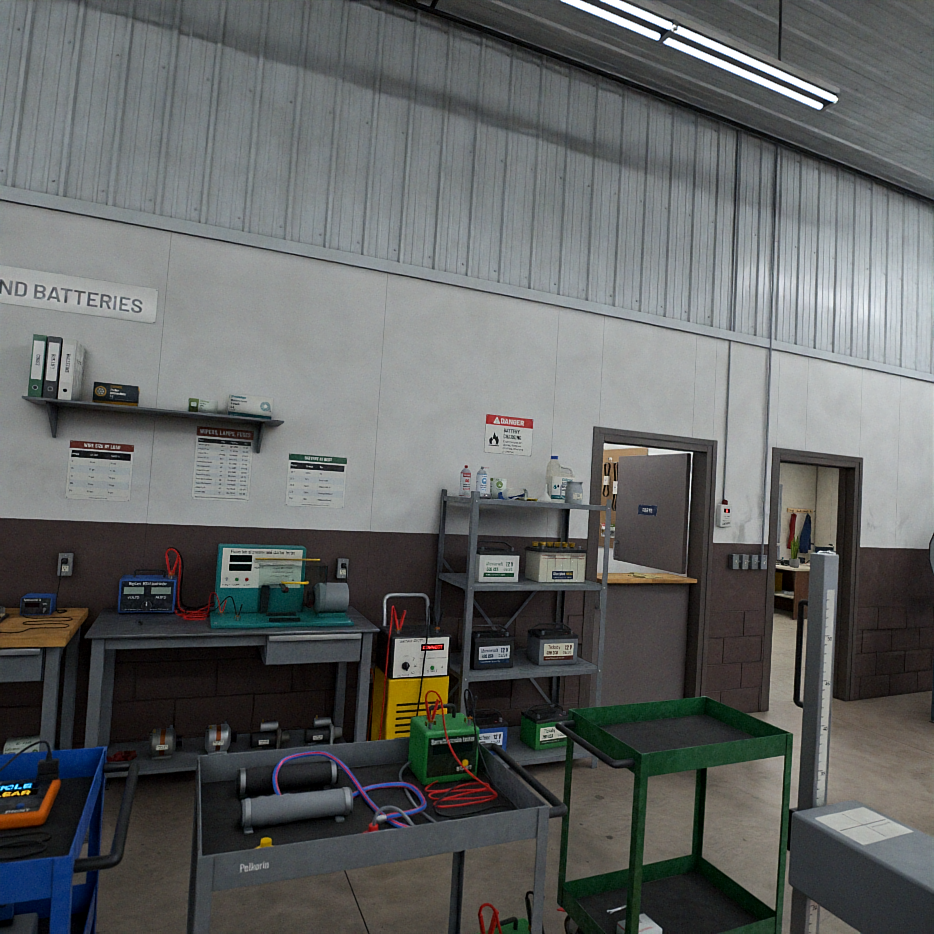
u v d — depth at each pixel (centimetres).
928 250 596.5
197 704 343.8
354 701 377.3
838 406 543.7
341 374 377.4
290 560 330.2
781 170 520.3
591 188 447.7
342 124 379.4
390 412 388.7
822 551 1262.7
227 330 352.9
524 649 421.8
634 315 458.2
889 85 441.7
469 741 181.1
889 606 567.2
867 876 150.2
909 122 479.5
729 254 497.2
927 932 136.7
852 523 549.7
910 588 578.9
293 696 363.6
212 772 170.5
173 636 281.4
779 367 517.1
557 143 437.4
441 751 177.7
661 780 368.4
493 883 260.7
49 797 142.0
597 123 449.0
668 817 324.7
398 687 329.7
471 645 366.7
